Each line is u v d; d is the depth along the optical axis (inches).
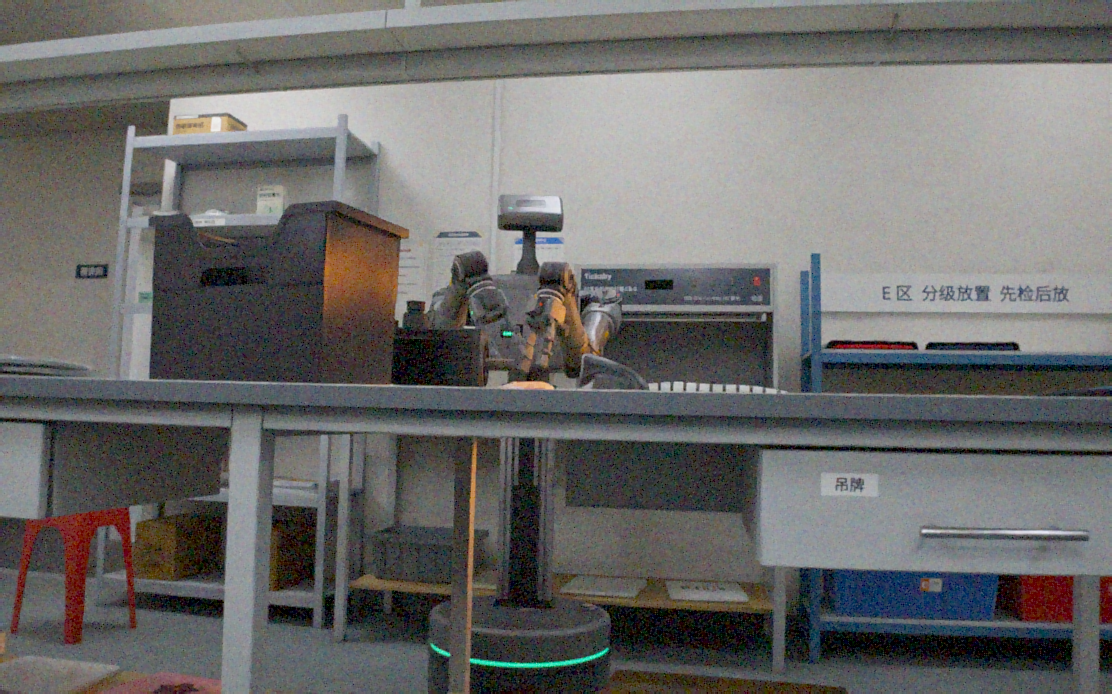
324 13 153.54
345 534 124.82
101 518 121.17
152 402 43.33
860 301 135.95
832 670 114.07
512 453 105.19
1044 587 113.38
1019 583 114.93
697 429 38.33
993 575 114.80
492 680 90.48
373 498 147.66
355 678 106.37
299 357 46.89
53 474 45.65
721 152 143.07
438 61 63.63
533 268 101.79
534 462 104.79
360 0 148.40
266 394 40.86
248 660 40.90
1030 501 35.83
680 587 125.75
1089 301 129.54
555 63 61.99
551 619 96.89
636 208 144.67
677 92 145.47
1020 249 132.83
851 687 106.44
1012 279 132.02
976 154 135.54
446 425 40.42
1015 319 131.92
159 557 137.72
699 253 142.00
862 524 37.01
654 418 38.73
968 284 133.18
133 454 52.26
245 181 158.42
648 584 130.85
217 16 154.86
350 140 144.71
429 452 146.72
